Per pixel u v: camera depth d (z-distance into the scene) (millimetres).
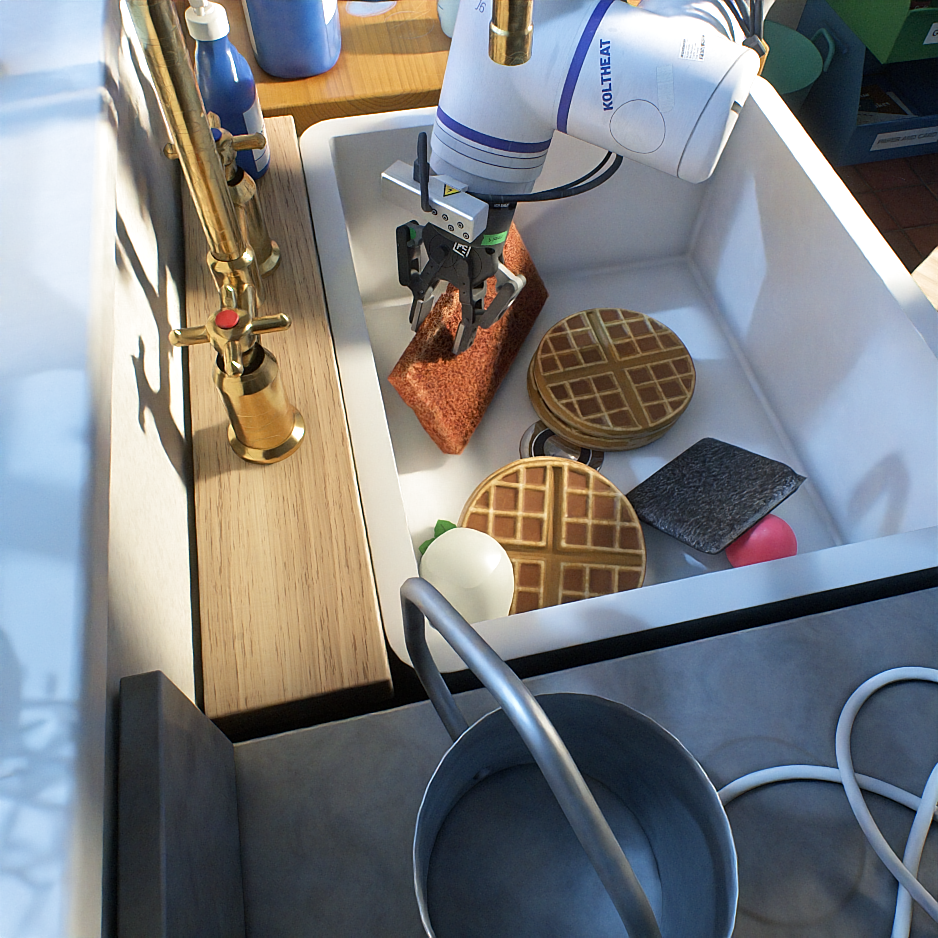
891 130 2088
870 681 467
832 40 1941
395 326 942
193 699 463
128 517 404
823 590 517
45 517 274
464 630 289
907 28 1840
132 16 397
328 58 791
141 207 564
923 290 800
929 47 1898
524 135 634
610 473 835
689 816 344
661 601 510
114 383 421
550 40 579
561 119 614
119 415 420
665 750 333
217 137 557
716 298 961
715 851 317
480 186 661
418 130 782
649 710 462
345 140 773
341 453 556
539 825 424
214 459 552
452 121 639
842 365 743
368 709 733
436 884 409
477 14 587
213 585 501
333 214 705
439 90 799
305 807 431
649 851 418
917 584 555
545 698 332
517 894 407
